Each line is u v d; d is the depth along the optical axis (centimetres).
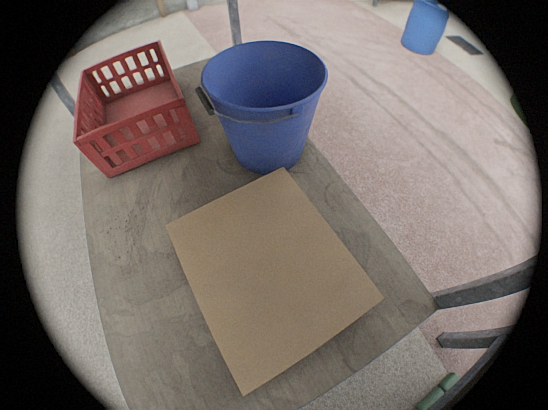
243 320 41.1
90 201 61.2
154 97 80.2
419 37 127.2
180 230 49.3
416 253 75.0
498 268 71.8
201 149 69.7
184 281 51.5
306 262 46.1
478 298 37.7
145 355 44.0
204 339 46.0
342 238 56.4
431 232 78.5
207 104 45.4
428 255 74.6
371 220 58.7
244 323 40.9
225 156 68.4
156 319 47.5
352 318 41.2
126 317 47.5
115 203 60.9
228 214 51.1
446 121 105.8
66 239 76.6
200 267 45.6
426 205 83.6
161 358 43.9
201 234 48.9
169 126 60.7
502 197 85.6
